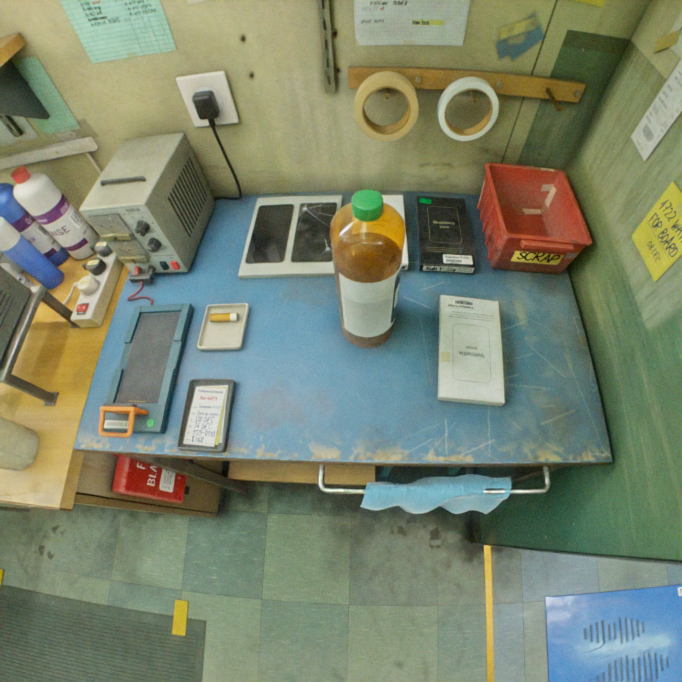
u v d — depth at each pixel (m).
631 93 0.390
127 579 1.140
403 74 0.448
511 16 0.372
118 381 0.511
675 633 1.022
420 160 0.598
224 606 1.112
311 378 0.522
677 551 0.348
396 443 0.486
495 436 0.486
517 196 0.618
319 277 0.588
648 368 0.411
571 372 0.518
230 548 1.181
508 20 0.377
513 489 0.499
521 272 0.587
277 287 0.583
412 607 1.105
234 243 0.624
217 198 0.662
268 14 0.380
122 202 0.448
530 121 0.508
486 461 0.474
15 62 0.391
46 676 1.008
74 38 0.379
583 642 1.035
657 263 0.384
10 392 0.573
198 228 0.606
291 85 0.473
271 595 1.126
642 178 0.395
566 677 0.999
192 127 0.530
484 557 1.154
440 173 0.622
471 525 1.194
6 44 0.343
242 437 0.493
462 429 0.491
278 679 1.029
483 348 0.516
